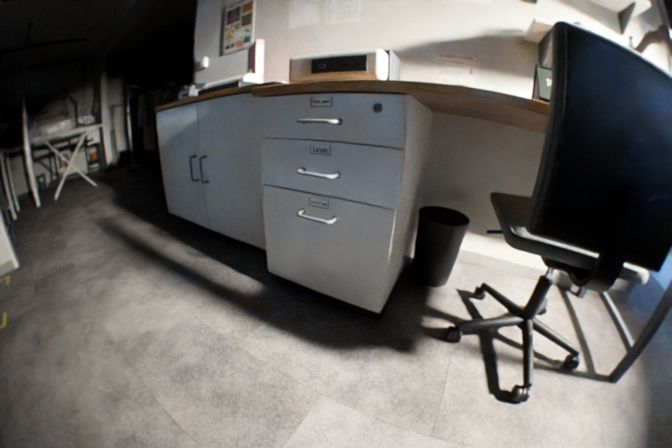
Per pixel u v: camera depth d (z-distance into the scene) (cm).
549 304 81.4
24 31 92.7
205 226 132.3
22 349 41.2
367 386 59.0
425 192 110.3
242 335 74.7
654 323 25.0
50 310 64.2
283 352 69.7
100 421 35.7
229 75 152.2
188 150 118.2
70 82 285.3
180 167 127.3
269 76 137.6
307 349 71.2
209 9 138.7
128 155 449.3
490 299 89.8
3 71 129.9
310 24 112.3
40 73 214.5
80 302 74.2
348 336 76.4
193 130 110.9
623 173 21.9
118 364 54.5
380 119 55.4
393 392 56.7
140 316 75.5
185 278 100.3
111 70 358.3
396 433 45.5
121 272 98.5
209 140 106.9
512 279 101.7
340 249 74.5
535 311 59.5
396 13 90.3
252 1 119.9
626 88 15.8
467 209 109.7
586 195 28.2
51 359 45.1
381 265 69.3
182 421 44.3
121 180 288.1
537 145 76.4
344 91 57.0
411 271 108.6
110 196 216.7
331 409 52.7
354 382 60.4
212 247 126.9
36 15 85.2
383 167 59.4
